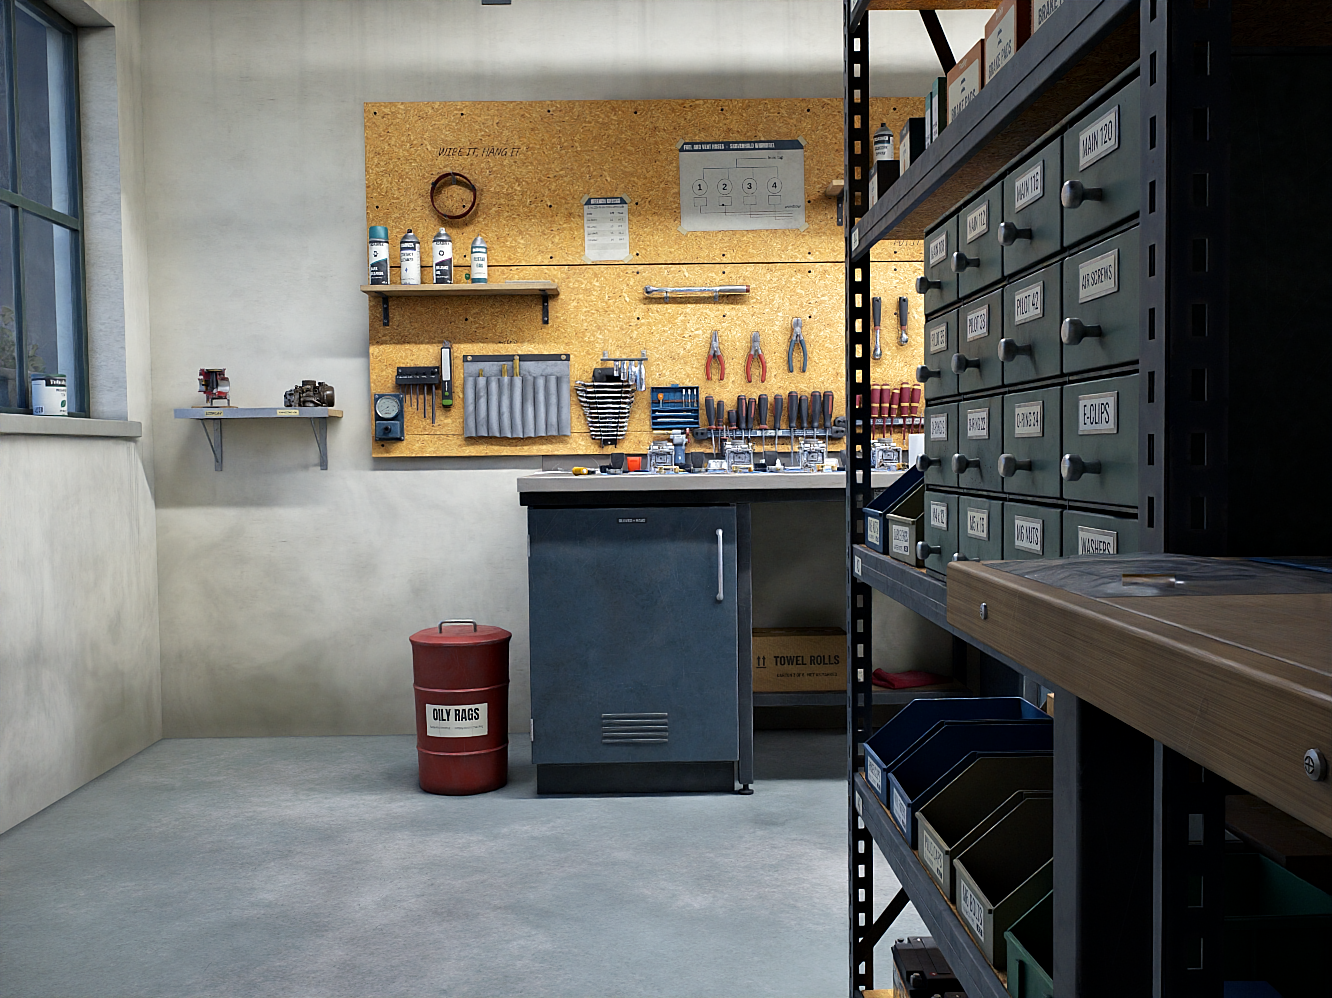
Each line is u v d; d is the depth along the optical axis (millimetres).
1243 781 347
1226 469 727
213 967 2325
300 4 4136
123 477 3953
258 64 4143
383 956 2366
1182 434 726
